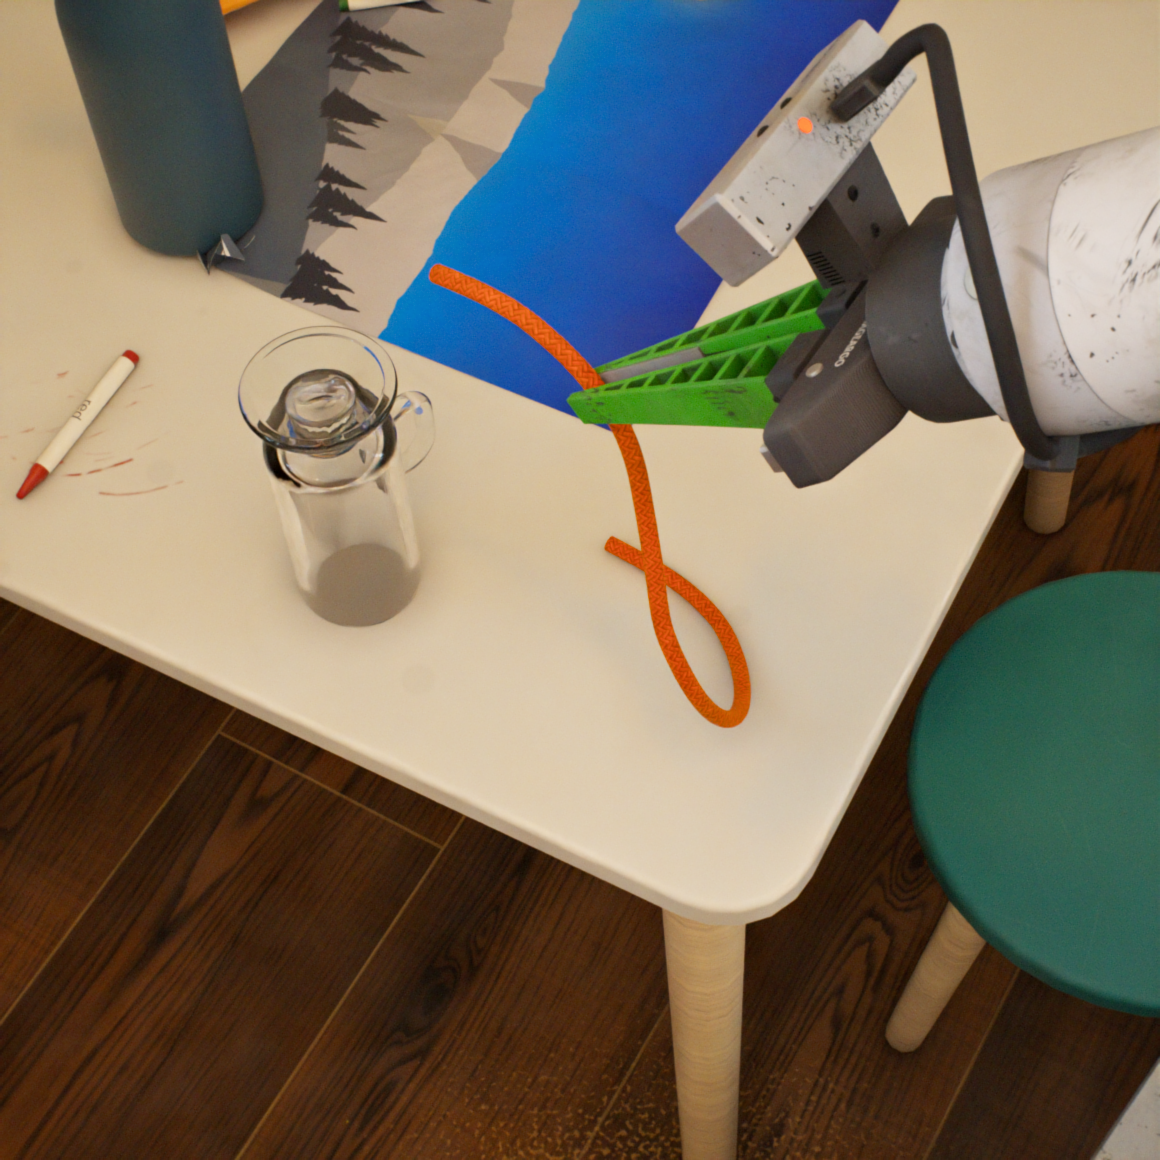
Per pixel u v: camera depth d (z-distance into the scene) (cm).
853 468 97.2
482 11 114.0
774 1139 131.1
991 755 113.7
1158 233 53.7
